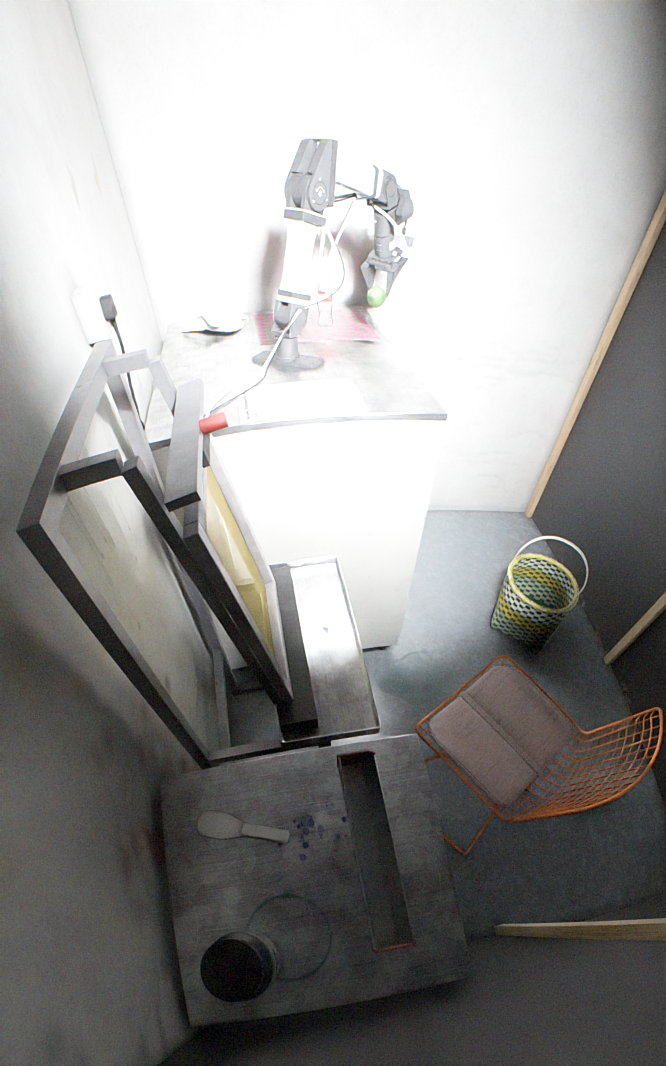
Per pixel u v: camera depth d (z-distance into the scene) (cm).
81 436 37.2
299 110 44.5
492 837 156.5
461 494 189.9
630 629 158.8
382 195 49.3
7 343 27.9
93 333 45.2
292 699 95.4
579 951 77.9
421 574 186.3
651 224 65.1
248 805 73.8
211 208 61.7
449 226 72.0
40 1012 32.5
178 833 72.2
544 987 58.8
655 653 148.2
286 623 100.7
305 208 45.9
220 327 83.6
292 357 76.5
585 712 171.5
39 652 40.8
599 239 72.2
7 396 29.7
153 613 85.3
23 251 26.8
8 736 34.7
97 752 54.4
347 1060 46.2
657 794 163.8
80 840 46.8
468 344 111.3
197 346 82.5
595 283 85.6
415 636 176.7
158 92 37.3
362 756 72.9
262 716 165.0
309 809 73.9
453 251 79.1
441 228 72.6
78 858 45.7
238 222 66.4
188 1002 65.5
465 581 186.5
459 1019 54.0
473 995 65.9
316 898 70.4
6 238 23.7
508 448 161.5
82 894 45.1
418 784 75.7
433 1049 44.2
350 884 71.2
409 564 122.6
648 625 146.8
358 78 39.7
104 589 59.5
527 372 122.3
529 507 197.2
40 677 41.0
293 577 110.2
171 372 77.5
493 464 171.1
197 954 67.5
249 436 72.3
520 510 202.5
